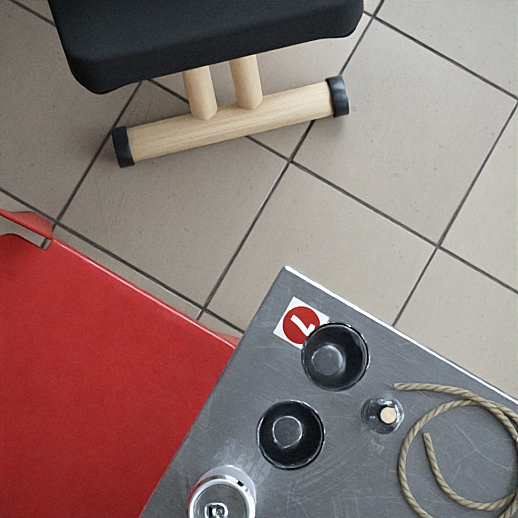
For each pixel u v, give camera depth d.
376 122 2.066
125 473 1.564
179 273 2.034
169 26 1.624
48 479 1.564
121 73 1.639
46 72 2.074
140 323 1.585
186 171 2.054
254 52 1.663
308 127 2.067
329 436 1.261
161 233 2.042
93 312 1.588
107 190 2.050
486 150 2.061
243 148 2.060
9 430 1.571
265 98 2.010
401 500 1.253
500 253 2.041
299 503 1.252
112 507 1.558
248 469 1.256
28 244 1.595
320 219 2.046
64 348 1.584
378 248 2.040
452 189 2.053
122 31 1.626
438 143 2.062
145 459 1.565
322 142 2.062
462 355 2.020
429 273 2.036
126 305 1.587
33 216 1.871
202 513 1.099
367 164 2.058
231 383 1.267
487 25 2.087
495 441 1.261
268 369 1.268
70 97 2.069
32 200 2.048
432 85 2.074
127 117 2.065
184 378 1.578
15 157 2.056
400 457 1.252
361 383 1.267
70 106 2.067
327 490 1.254
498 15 2.090
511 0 2.093
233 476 1.126
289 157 2.059
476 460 1.258
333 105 2.009
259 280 2.033
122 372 1.580
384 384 1.267
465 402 1.258
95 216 2.045
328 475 1.256
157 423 1.571
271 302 1.277
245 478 1.198
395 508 1.252
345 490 1.254
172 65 1.648
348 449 1.259
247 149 2.059
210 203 2.048
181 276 2.033
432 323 2.026
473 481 1.256
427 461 1.258
